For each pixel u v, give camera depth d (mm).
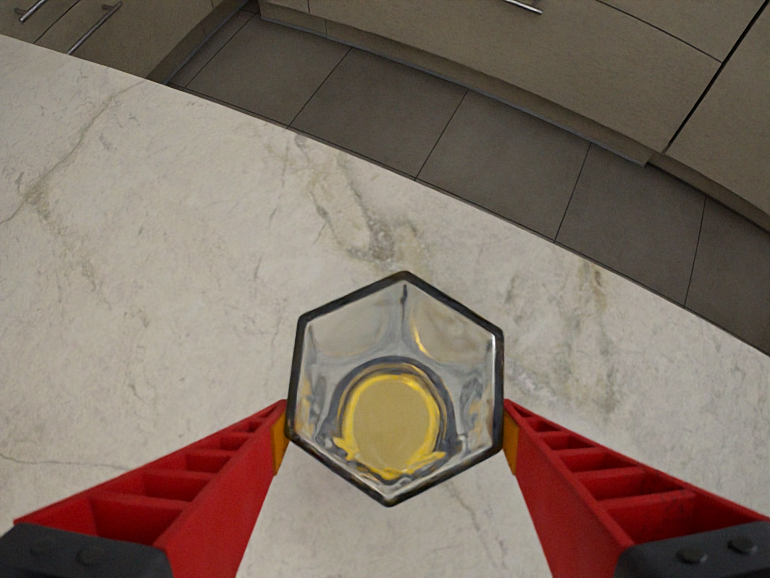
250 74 1254
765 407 253
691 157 976
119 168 308
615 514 87
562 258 286
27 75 347
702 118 876
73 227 292
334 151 311
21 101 336
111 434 247
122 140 317
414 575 225
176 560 75
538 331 270
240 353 265
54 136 320
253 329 270
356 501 238
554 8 849
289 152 311
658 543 70
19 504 230
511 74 1052
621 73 899
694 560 63
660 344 268
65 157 313
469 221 294
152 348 265
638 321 272
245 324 271
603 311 275
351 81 1242
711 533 70
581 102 1020
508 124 1196
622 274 1054
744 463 241
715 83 791
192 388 257
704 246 1085
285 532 232
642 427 251
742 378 259
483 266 284
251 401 256
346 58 1273
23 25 713
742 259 1074
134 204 298
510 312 274
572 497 96
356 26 1134
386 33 1114
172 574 73
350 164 308
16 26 702
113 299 275
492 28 965
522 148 1170
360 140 1172
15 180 307
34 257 285
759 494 234
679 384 259
